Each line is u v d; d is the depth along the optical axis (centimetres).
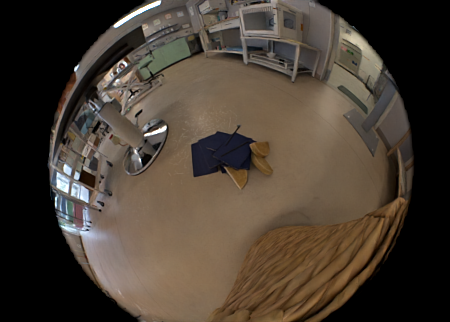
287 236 20.1
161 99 104.2
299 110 64.8
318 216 37.1
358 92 79.7
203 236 41.7
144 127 77.4
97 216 50.2
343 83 89.4
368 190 31.9
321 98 69.9
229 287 28.6
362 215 27.8
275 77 90.0
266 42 100.6
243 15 43.3
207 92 88.7
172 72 166.8
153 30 94.6
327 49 42.7
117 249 36.4
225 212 45.4
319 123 58.1
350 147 46.9
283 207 42.5
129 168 61.5
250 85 85.0
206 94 87.2
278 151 53.9
